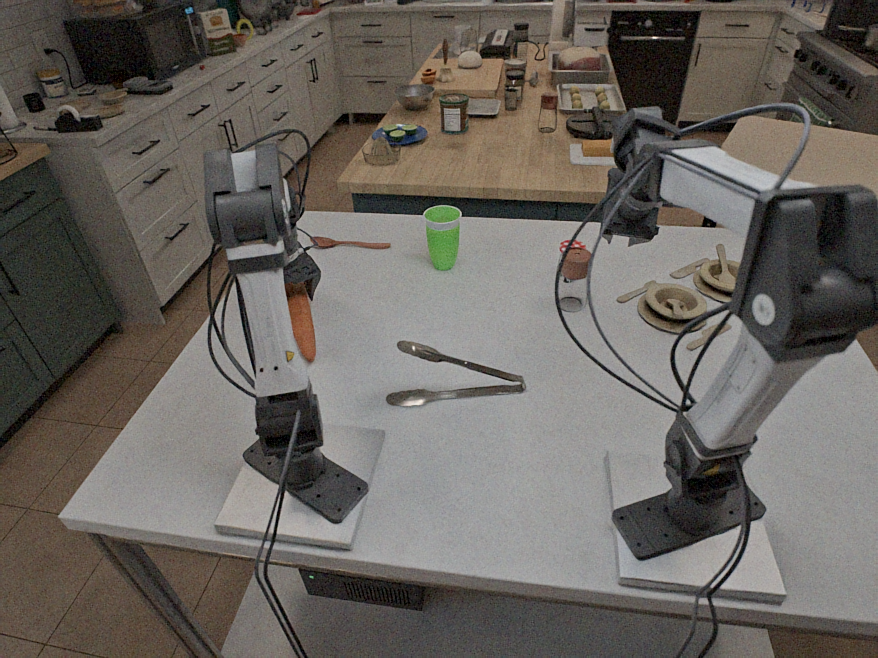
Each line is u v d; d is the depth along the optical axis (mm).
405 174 1641
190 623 1059
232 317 1133
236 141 2962
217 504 786
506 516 755
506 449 844
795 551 697
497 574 691
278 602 731
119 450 869
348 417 908
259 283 679
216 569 1647
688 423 627
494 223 1403
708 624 1258
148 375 2334
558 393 932
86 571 1652
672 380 945
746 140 1929
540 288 1173
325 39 4149
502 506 767
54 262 2124
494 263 1256
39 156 1979
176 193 2573
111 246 2350
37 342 2066
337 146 4334
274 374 705
